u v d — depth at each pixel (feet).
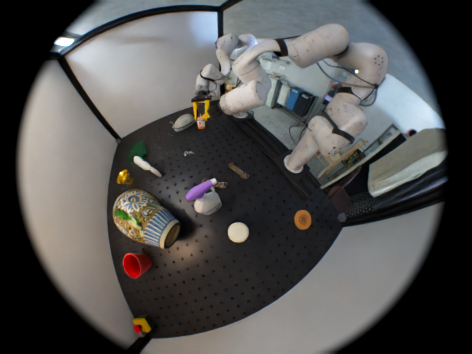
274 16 1.644
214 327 0.447
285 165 1.765
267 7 1.146
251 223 1.409
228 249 1.173
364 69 0.278
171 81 2.225
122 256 0.870
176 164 1.908
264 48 0.479
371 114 2.910
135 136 2.458
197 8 0.795
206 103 1.505
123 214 0.732
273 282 0.875
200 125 1.555
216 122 2.646
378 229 0.491
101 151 1.555
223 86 3.071
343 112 0.628
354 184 2.596
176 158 1.988
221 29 1.472
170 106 2.819
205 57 2.096
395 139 0.909
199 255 1.107
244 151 2.098
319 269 0.802
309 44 0.367
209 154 2.046
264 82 0.764
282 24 2.190
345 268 0.508
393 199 0.694
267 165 1.923
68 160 0.612
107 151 1.788
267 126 7.372
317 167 5.432
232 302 0.722
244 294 0.795
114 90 1.414
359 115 0.496
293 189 1.656
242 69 0.658
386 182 0.830
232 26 3.340
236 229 0.776
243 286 0.868
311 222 1.323
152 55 1.385
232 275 0.964
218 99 3.533
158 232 0.819
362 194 2.056
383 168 1.151
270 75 7.673
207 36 1.582
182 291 0.768
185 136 2.348
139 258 0.779
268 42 0.456
